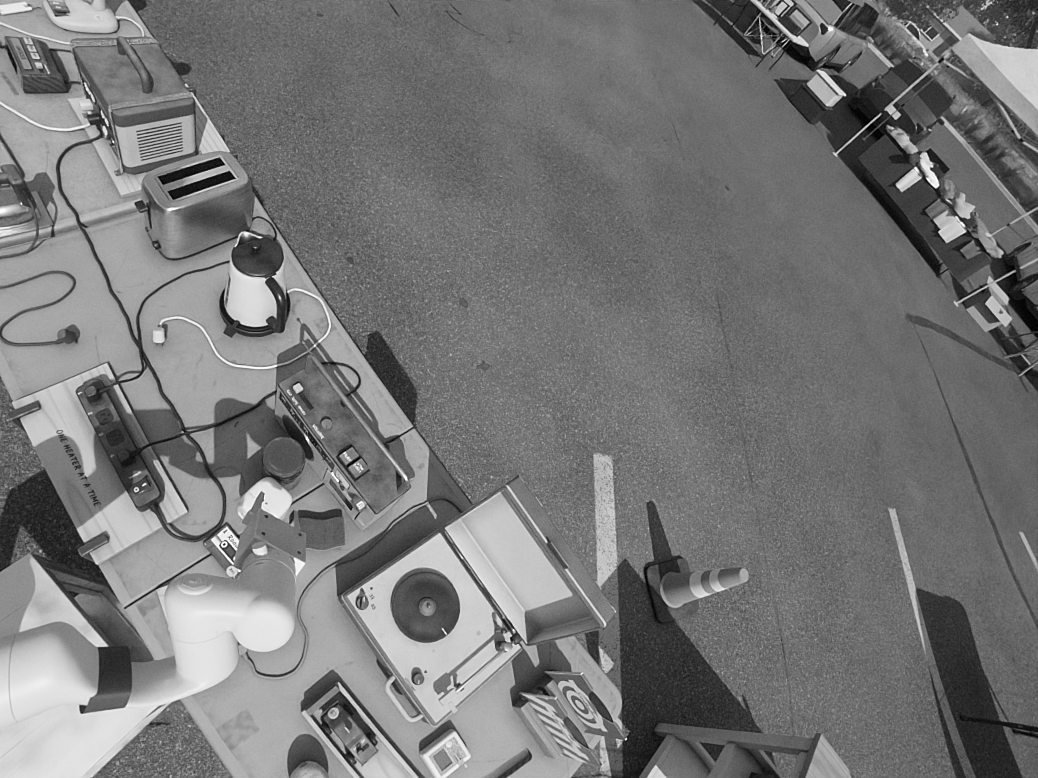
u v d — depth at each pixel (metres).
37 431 0.902
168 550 0.937
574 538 2.207
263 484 0.973
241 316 1.176
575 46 4.652
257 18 2.890
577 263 3.059
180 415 1.068
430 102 3.200
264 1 3.002
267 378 1.202
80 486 0.898
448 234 2.710
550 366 2.596
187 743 1.291
